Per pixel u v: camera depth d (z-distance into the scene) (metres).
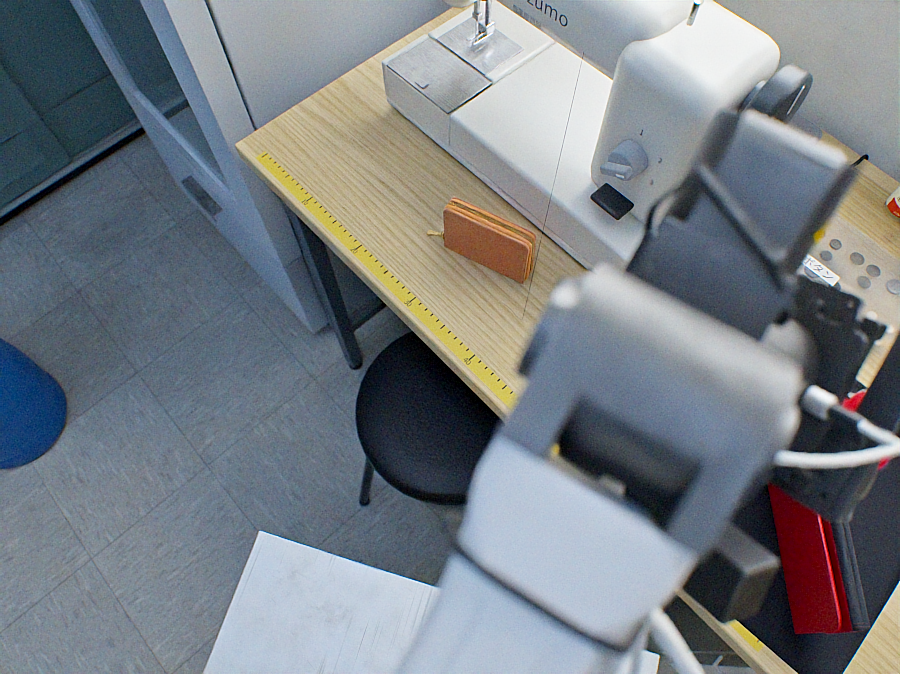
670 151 0.598
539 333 0.199
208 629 1.321
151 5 0.787
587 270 0.787
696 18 0.574
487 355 0.740
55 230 1.754
